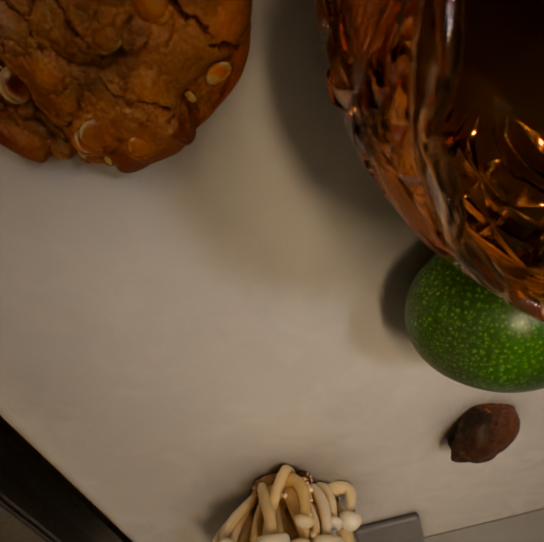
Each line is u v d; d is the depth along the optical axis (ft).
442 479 1.242
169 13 0.476
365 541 1.356
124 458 1.039
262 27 0.574
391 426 1.080
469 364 0.661
